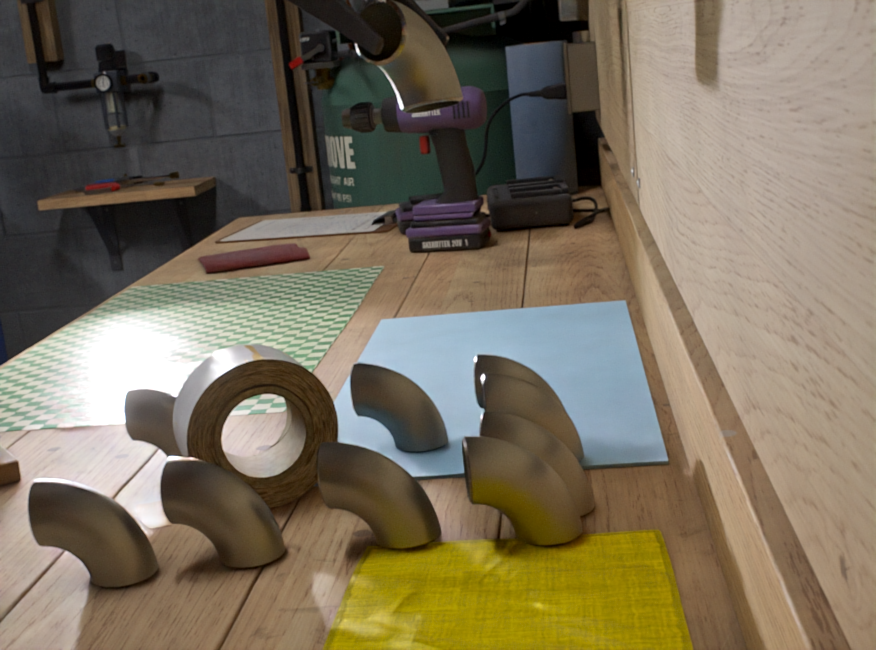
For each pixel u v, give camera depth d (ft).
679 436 3.091
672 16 2.380
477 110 5.904
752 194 1.543
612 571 2.371
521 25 9.319
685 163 2.349
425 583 2.405
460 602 2.309
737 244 1.715
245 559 2.559
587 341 4.058
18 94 10.593
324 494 2.556
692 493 2.719
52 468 3.370
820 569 1.279
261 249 6.605
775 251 1.405
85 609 2.462
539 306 4.683
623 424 3.195
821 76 1.091
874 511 1.017
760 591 1.806
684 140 2.334
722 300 1.937
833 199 1.081
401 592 2.377
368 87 8.528
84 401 4.013
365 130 6.106
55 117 10.607
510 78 7.465
